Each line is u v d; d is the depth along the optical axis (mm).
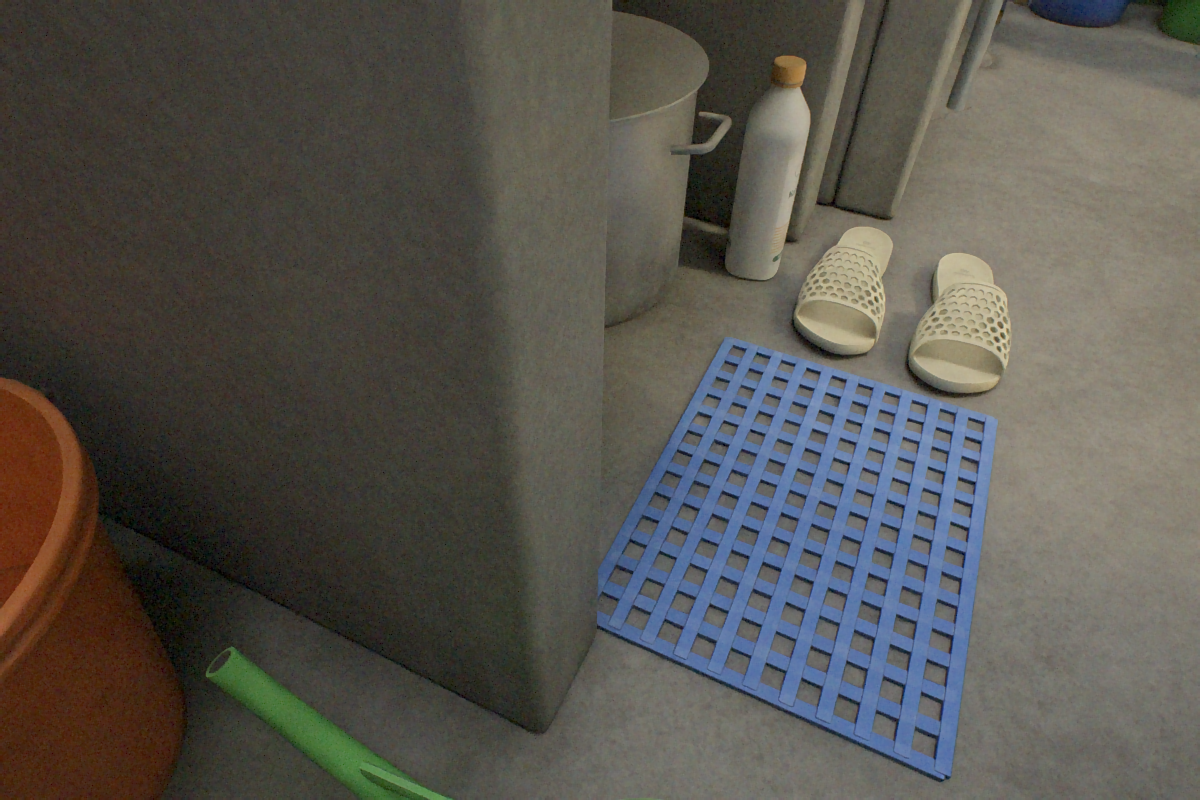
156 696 524
